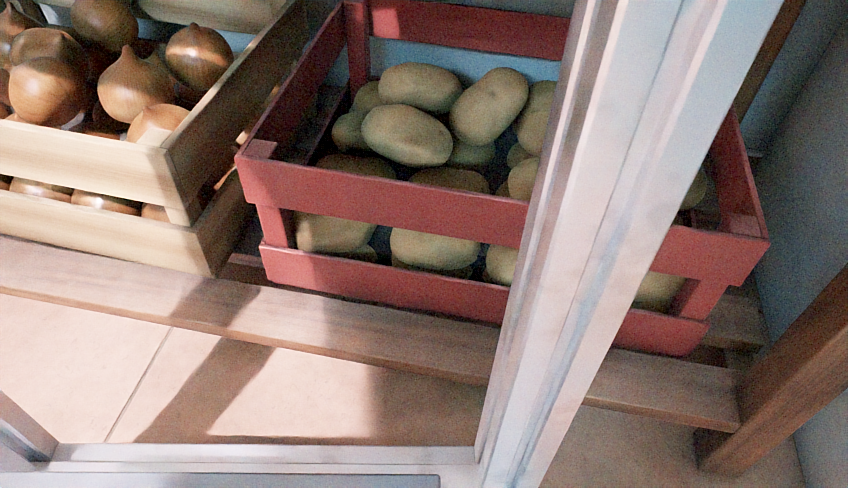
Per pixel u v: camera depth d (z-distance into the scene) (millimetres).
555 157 203
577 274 215
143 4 694
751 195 431
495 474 369
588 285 231
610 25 144
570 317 248
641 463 561
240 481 297
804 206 630
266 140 489
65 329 647
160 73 577
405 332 537
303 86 552
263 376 614
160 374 613
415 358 519
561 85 191
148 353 629
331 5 724
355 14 630
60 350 629
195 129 482
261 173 452
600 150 171
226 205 561
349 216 468
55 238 576
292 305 554
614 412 596
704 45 146
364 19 638
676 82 159
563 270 213
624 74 151
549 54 641
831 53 628
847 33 604
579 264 210
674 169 176
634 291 223
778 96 695
